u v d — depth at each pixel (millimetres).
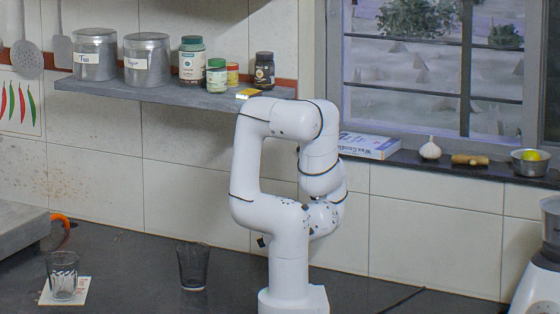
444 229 2517
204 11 2751
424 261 2553
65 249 2846
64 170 3051
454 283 2524
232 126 2759
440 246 2528
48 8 2994
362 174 2600
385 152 2557
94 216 3023
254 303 2510
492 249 2466
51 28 2999
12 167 3145
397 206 2567
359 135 2667
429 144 2541
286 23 2641
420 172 2526
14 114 3111
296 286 2322
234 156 2377
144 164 2912
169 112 2847
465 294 2514
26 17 3037
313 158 2373
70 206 3060
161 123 2865
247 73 2717
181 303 2520
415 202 2544
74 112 3003
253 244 2780
